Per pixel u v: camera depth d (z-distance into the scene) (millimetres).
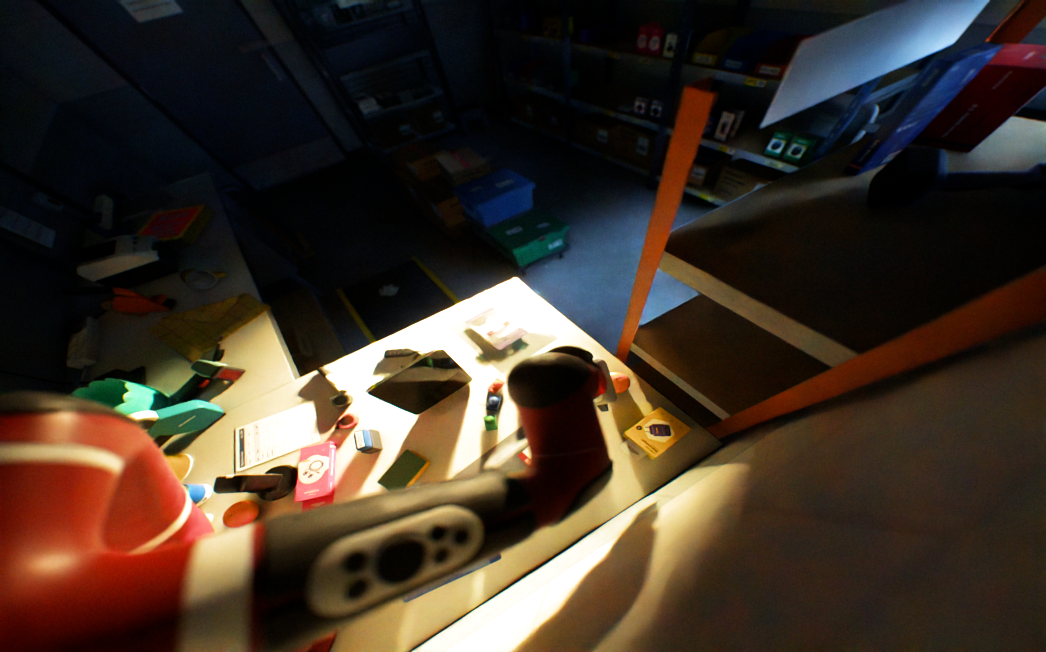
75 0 2225
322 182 3518
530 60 3083
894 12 385
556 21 2393
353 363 999
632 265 2255
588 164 3077
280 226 2578
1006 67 472
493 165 3283
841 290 428
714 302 875
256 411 941
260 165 3418
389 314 2260
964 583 102
